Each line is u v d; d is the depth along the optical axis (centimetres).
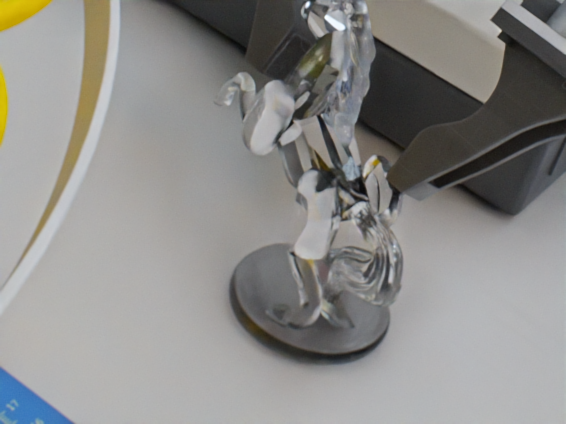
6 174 57.5
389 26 64.0
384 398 53.7
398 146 66.6
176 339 53.0
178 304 54.5
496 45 61.6
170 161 61.0
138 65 65.8
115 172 59.4
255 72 68.0
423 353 56.1
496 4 64.1
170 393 50.9
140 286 54.7
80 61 64.8
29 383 49.6
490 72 62.1
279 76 56.8
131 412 49.8
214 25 68.9
